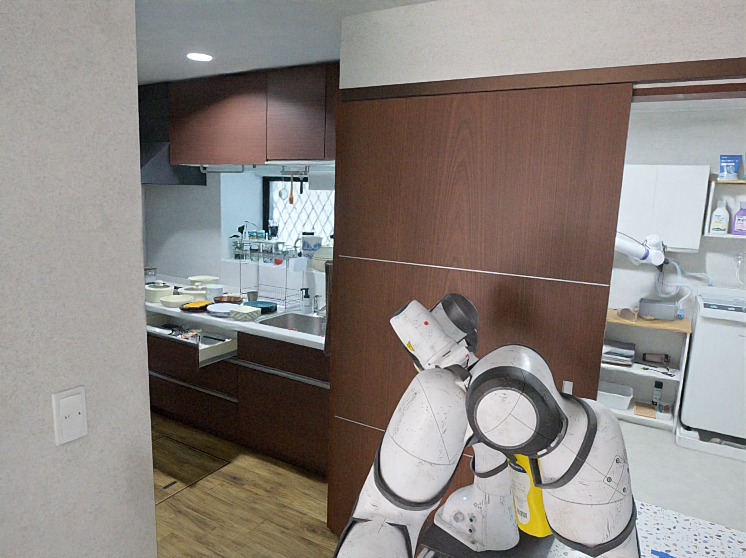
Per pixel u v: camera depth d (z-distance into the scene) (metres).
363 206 2.147
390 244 2.105
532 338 1.857
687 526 1.425
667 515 1.474
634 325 4.119
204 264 4.080
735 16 1.472
